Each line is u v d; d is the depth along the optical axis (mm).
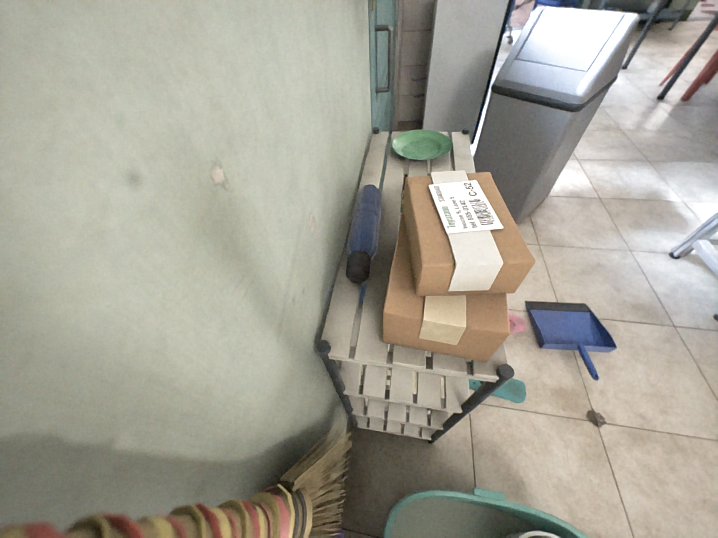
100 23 109
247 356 241
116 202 121
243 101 205
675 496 805
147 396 144
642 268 1287
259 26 217
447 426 671
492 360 389
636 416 932
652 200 1556
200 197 170
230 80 189
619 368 1029
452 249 311
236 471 239
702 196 1544
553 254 1375
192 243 167
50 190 98
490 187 377
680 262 1291
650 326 1117
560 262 1342
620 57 1031
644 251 1346
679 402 948
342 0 438
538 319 1167
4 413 91
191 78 156
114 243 121
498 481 856
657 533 762
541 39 1075
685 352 1046
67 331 107
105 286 119
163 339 152
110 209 119
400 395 567
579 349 1036
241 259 220
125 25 118
